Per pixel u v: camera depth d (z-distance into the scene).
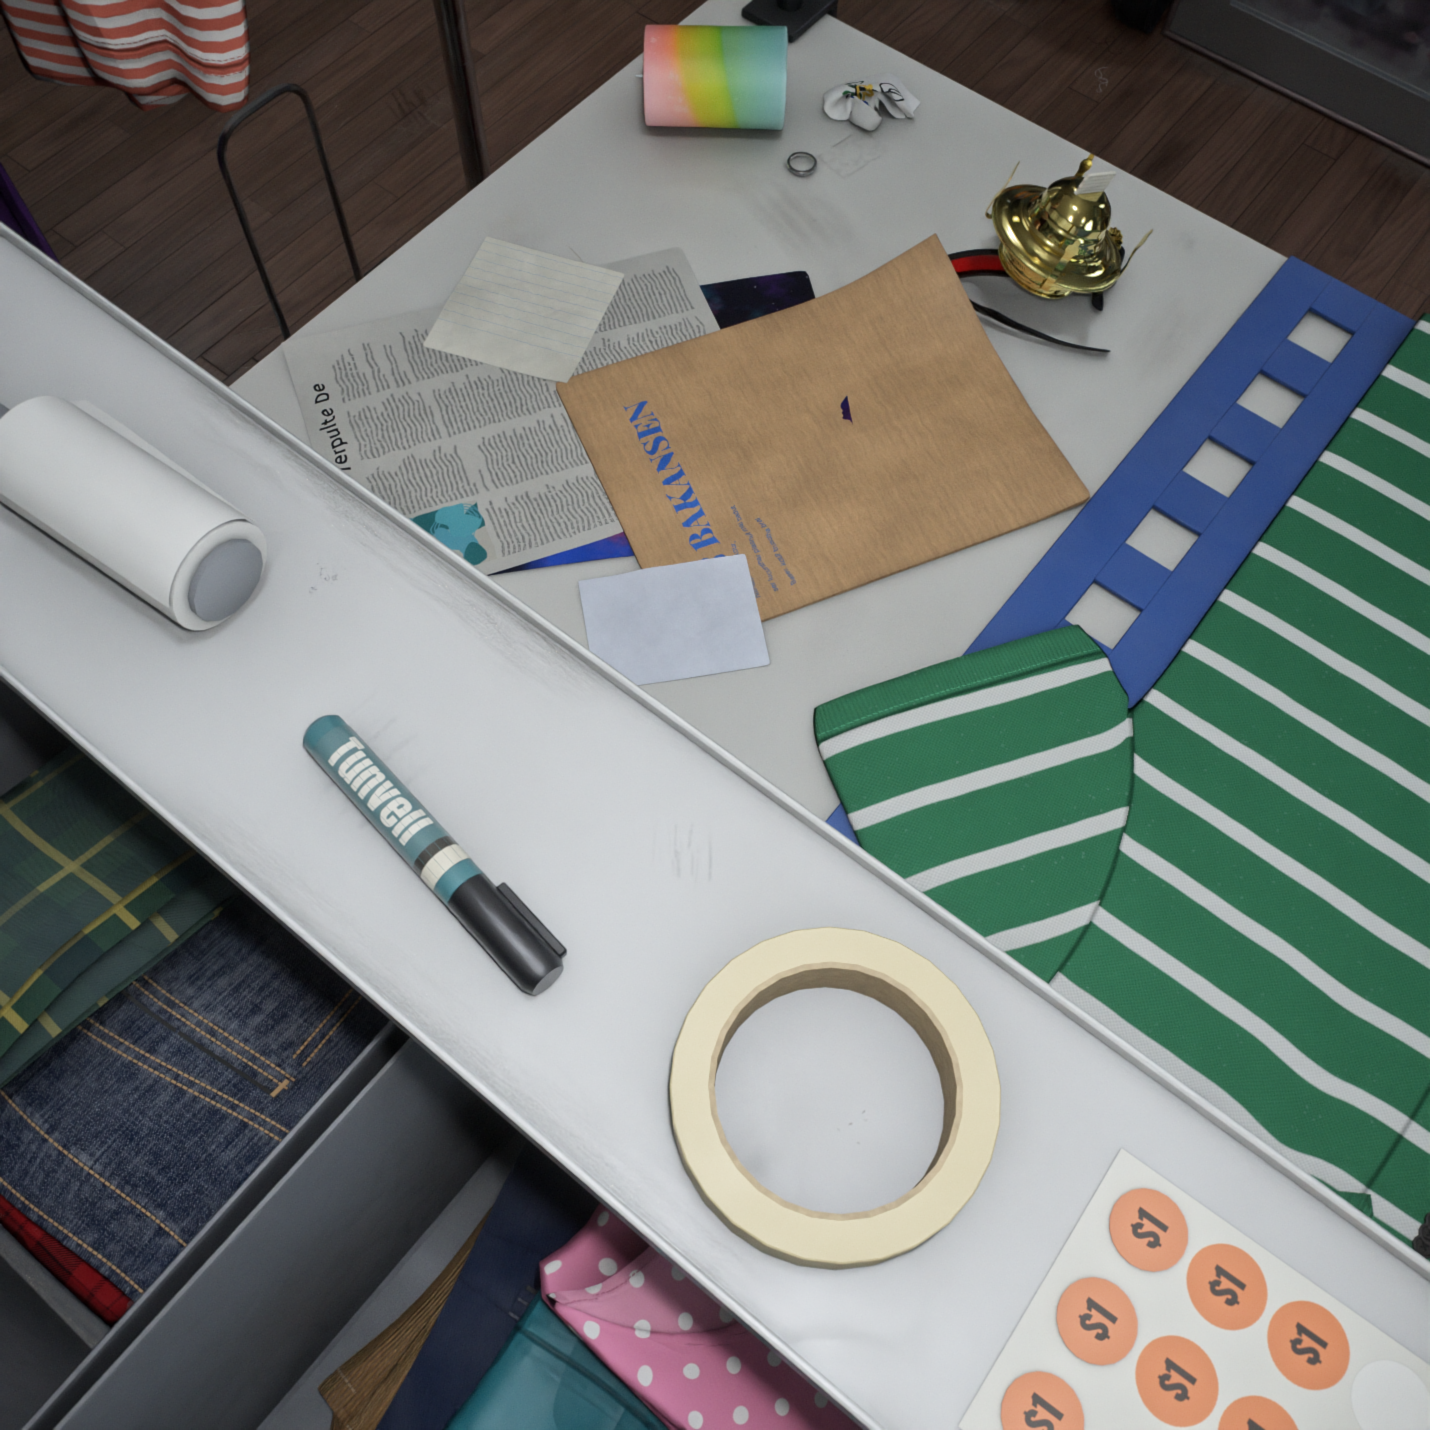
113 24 0.767
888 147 1.000
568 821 0.491
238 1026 0.779
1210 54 2.139
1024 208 0.868
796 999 0.463
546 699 0.513
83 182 1.990
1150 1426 0.407
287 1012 0.791
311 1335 0.758
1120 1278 0.425
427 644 0.523
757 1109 0.447
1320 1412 0.409
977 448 0.871
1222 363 0.905
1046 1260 0.428
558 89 2.094
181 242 1.940
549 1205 0.743
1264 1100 0.685
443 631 0.526
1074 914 0.727
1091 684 0.789
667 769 0.501
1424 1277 0.426
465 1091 0.733
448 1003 0.461
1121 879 0.737
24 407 0.513
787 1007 0.462
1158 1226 0.431
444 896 0.465
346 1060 0.802
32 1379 0.692
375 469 0.860
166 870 0.770
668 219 0.964
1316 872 0.740
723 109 0.965
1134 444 0.881
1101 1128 0.446
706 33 0.951
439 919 0.474
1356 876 0.739
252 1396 0.735
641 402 0.883
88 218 1.958
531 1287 0.723
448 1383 0.698
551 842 0.488
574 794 0.496
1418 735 0.778
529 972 0.450
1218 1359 0.415
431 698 0.513
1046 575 0.828
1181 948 0.720
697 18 1.060
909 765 0.761
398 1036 0.652
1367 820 0.754
